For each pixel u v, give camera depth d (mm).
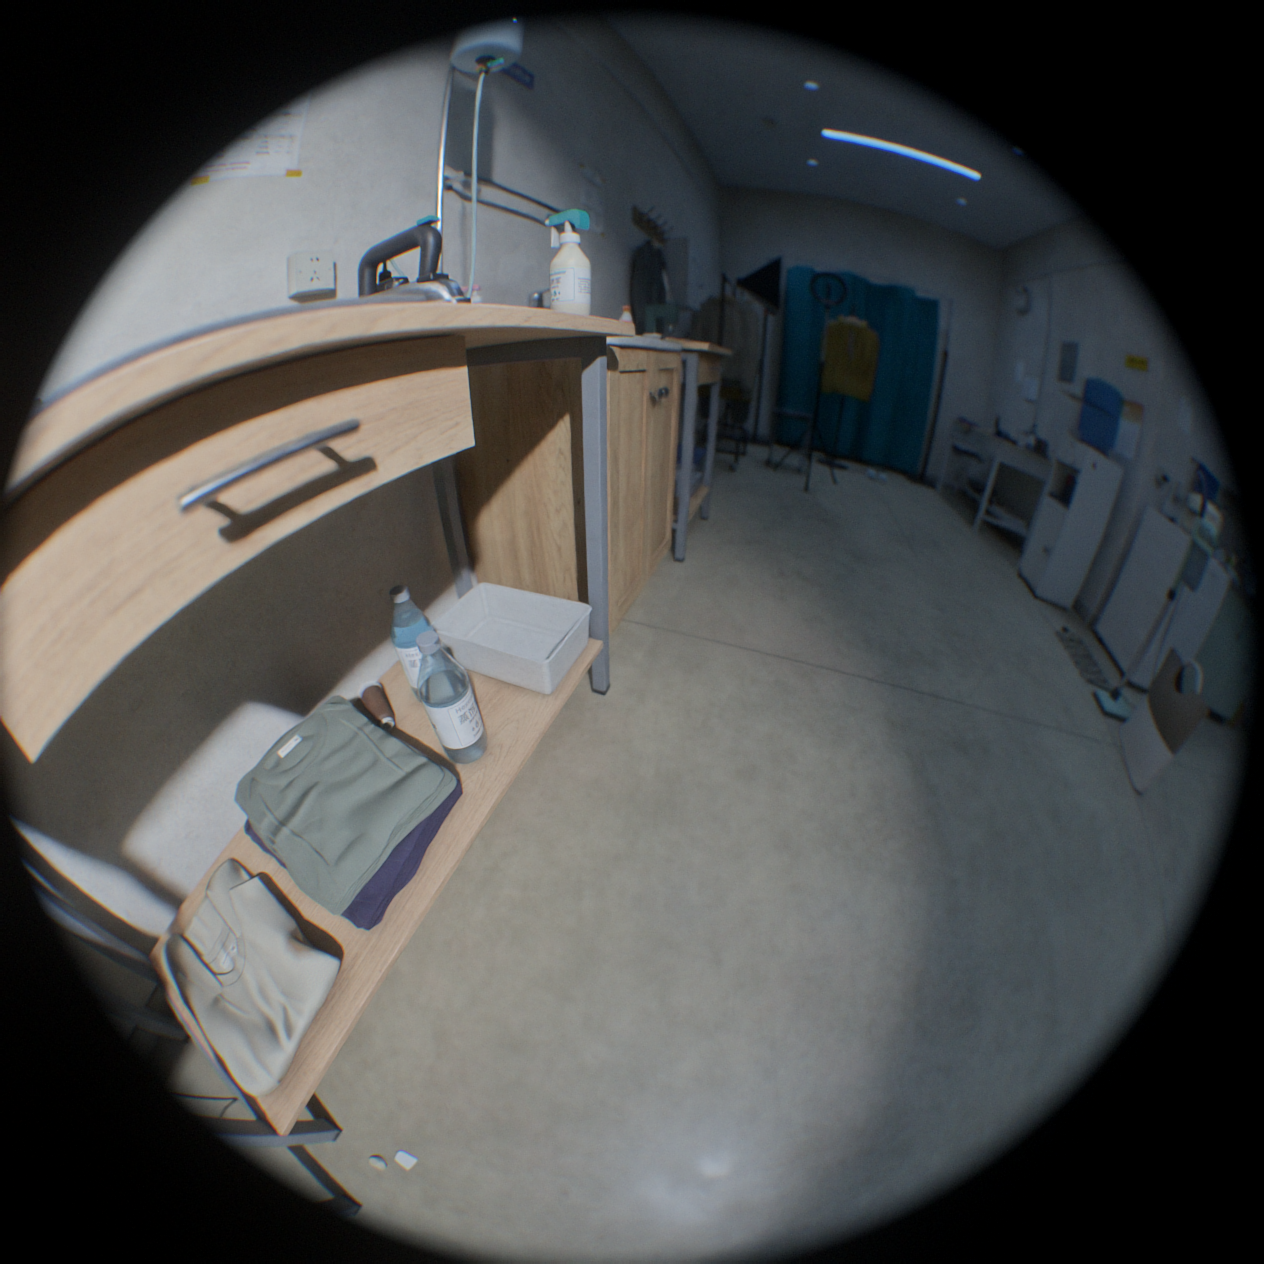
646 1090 399
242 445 180
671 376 1107
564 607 941
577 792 866
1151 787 606
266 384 178
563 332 474
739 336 2296
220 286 265
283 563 612
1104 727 876
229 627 524
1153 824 501
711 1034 475
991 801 763
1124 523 1066
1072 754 820
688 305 1981
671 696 1094
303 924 425
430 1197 175
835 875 691
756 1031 471
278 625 629
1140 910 331
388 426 298
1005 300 1852
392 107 240
